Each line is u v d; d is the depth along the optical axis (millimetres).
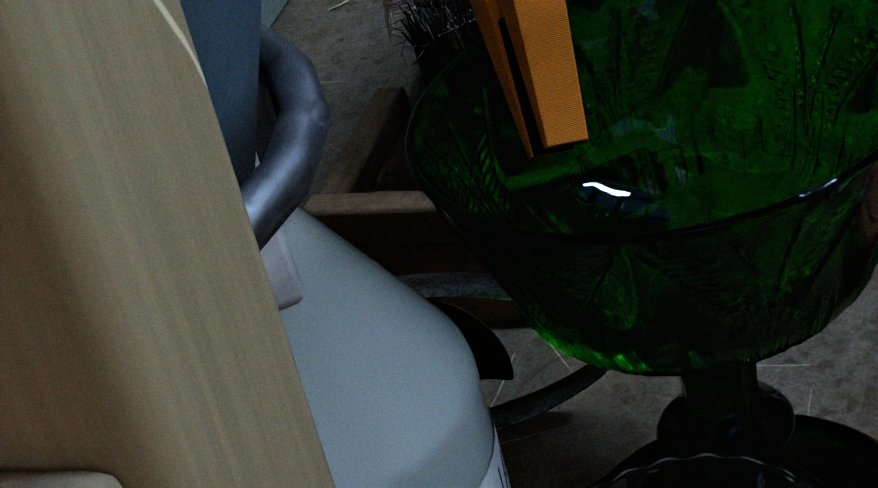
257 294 128
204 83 123
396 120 720
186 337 119
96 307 111
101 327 112
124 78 113
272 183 217
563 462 606
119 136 112
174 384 117
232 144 219
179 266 118
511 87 466
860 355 617
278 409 130
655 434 607
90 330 112
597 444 609
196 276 120
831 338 627
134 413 115
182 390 118
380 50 856
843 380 609
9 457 119
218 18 206
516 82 465
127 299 113
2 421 117
